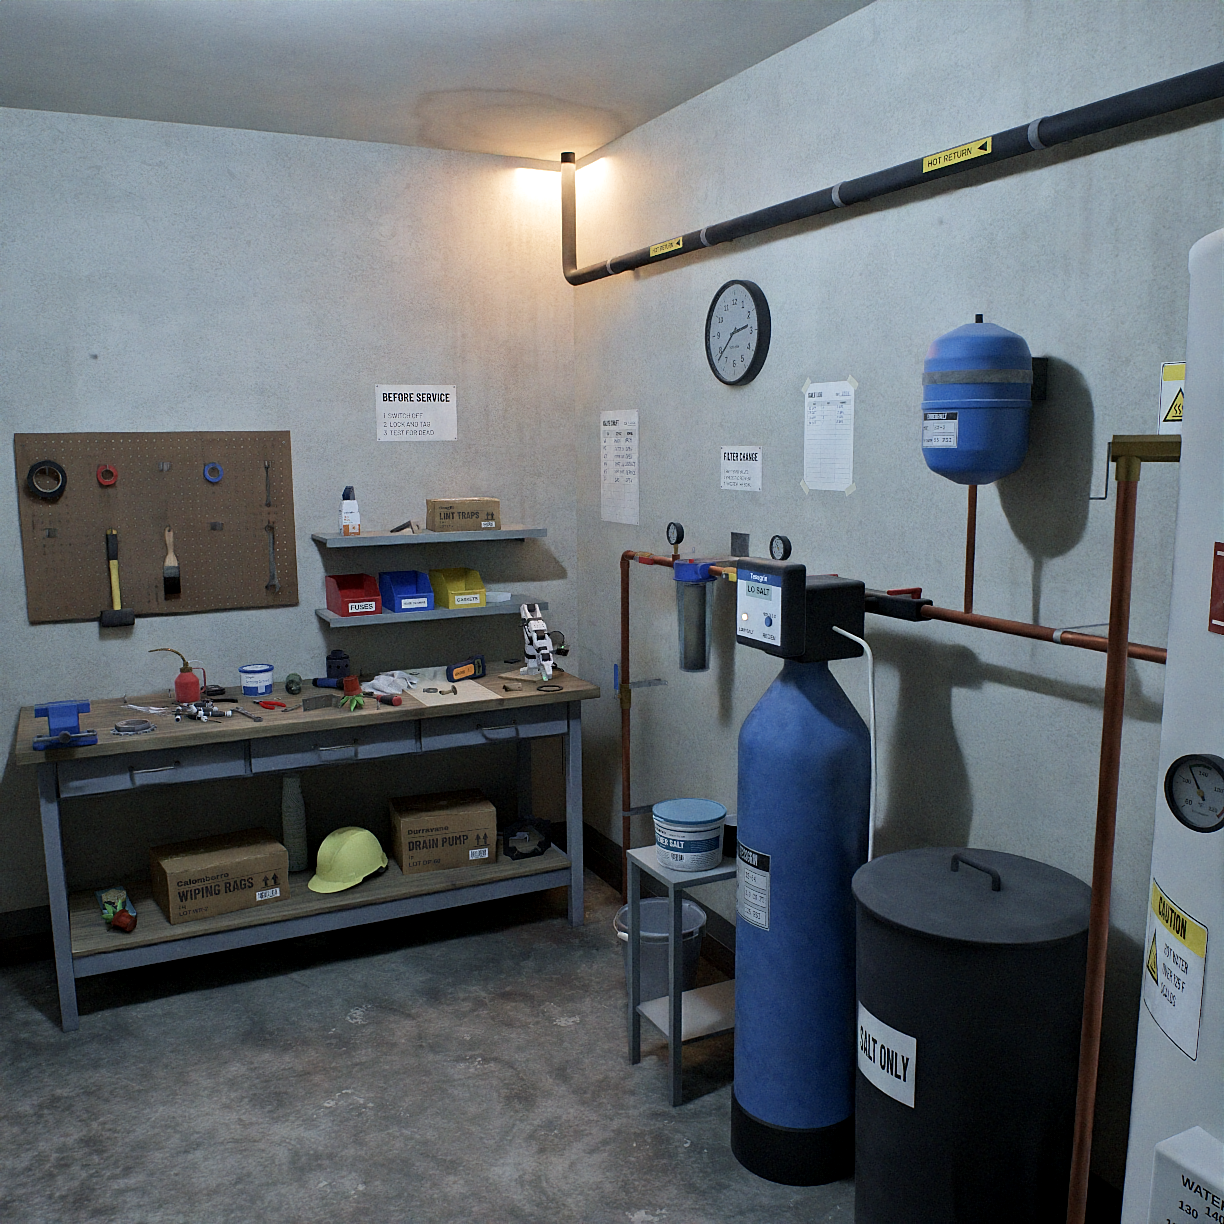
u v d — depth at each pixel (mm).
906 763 2778
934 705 2672
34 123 3430
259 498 3885
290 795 3873
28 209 3456
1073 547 2267
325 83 3238
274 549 3908
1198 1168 1202
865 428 2821
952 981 1977
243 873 3571
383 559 4108
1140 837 2172
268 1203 2548
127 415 3664
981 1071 1989
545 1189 2597
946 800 2658
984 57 2369
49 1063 3132
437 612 3965
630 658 4094
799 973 2523
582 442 4321
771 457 3199
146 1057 3167
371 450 4034
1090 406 2202
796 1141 2580
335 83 3240
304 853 3925
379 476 4060
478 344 4155
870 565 2845
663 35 2883
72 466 3591
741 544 3368
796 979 2526
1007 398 2180
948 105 2475
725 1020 3017
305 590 3998
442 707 3625
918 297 2612
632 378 3915
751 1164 2648
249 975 3666
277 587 3902
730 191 3279
